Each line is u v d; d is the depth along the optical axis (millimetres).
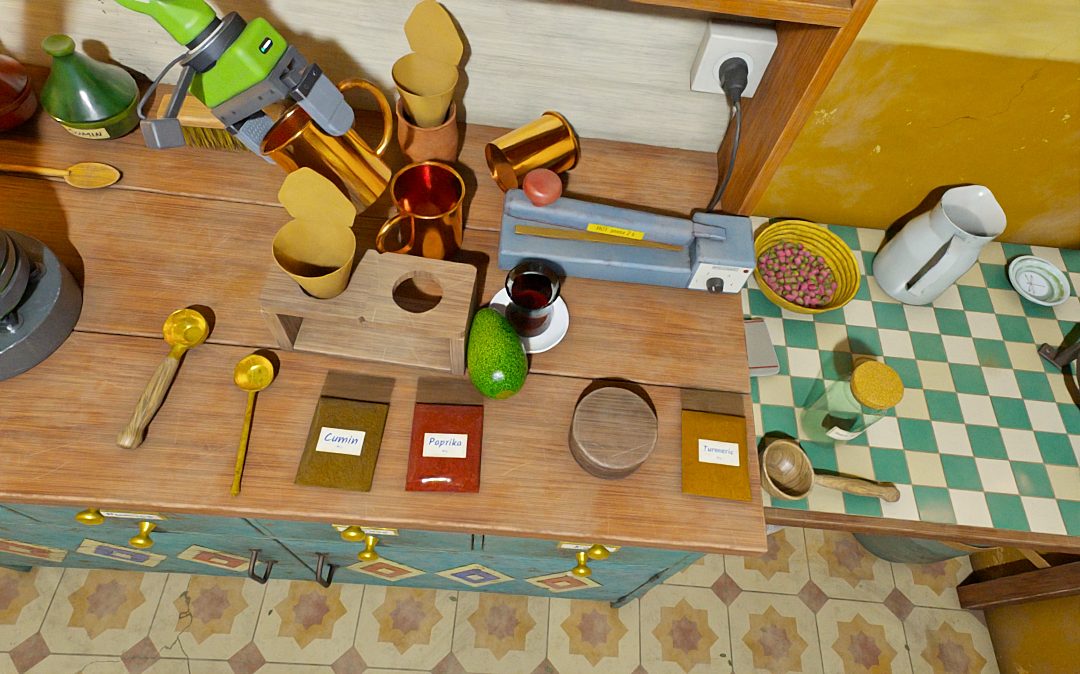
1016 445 995
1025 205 1109
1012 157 1019
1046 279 1142
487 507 728
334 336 794
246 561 1176
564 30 854
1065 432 1014
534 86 933
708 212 928
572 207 808
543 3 823
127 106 876
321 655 1380
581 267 856
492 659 1409
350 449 723
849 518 912
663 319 869
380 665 1382
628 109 959
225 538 1014
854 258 1056
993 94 922
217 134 901
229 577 1432
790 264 1075
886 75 902
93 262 821
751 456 790
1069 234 1167
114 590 1400
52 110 852
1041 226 1152
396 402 775
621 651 1443
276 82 610
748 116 893
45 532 1028
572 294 873
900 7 818
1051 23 829
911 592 1572
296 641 1388
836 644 1498
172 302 806
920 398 1016
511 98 953
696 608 1501
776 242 1098
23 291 726
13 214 841
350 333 798
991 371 1053
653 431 740
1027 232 1168
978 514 936
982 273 1149
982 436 996
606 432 733
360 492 721
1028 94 920
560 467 758
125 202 867
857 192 1100
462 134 988
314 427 735
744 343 865
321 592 1436
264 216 880
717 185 993
